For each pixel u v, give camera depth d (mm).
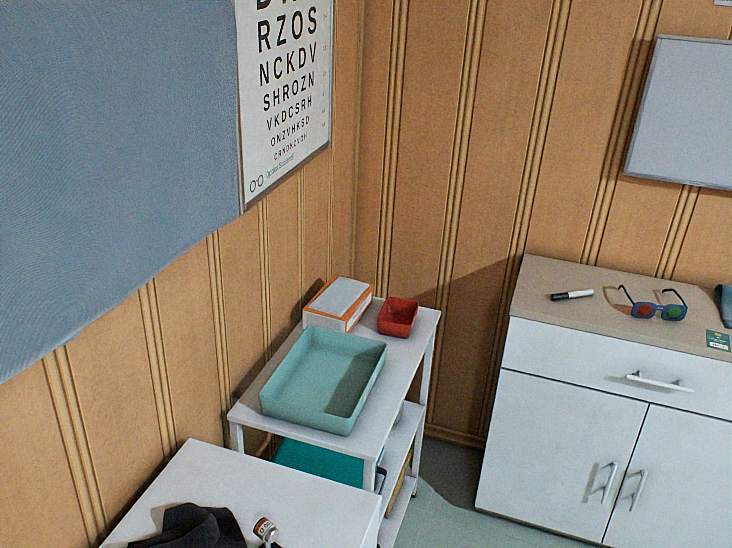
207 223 1001
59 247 713
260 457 1772
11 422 860
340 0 1669
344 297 1773
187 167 928
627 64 1678
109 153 768
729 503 1767
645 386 1686
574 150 1819
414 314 1748
